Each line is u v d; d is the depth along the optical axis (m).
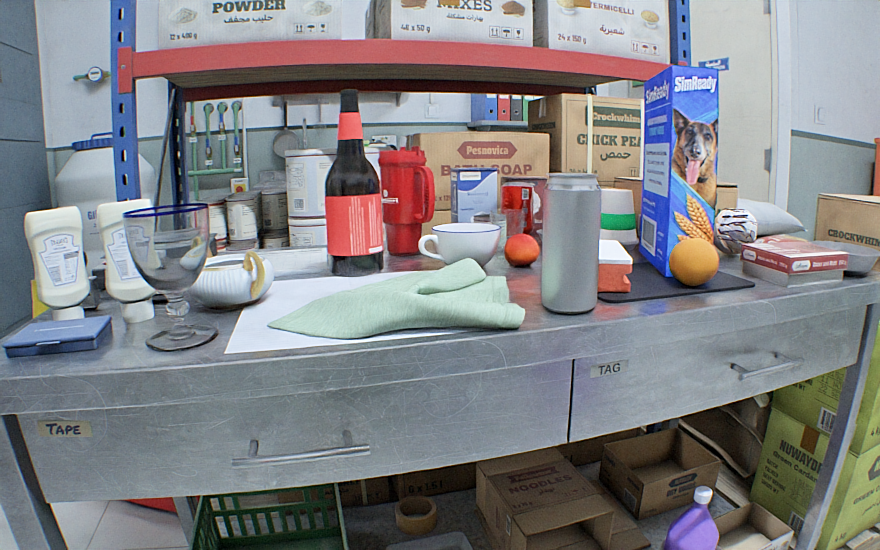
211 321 0.582
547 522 0.970
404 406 0.565
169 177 2.819
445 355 0.532
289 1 0.982
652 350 0.653
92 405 0.429
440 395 0.575
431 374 0.532
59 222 0.517
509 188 1.053
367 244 0.781
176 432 0.492
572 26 1.187
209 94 1.408
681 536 0.839
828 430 1.030
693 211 0.737
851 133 2.263
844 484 0.976
